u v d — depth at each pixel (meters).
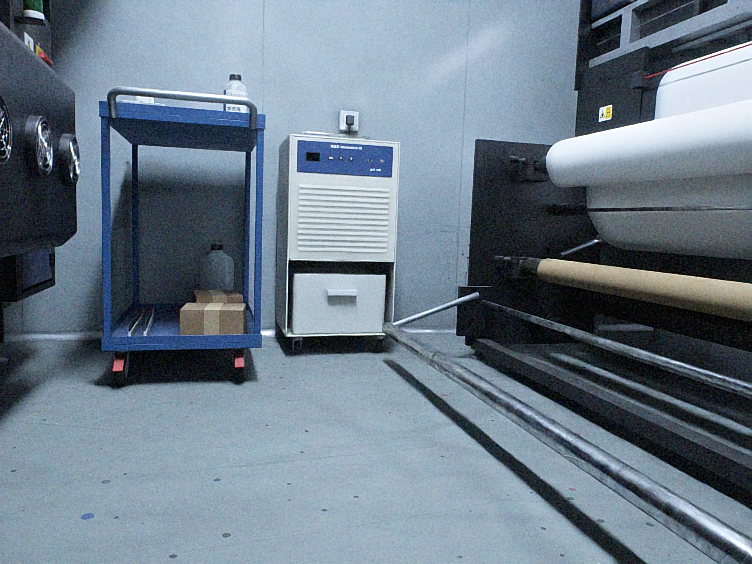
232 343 1.885
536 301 2.475
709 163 1.465
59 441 1.386
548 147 2.414
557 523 1.085
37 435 1.418
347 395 1.834
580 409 1.778
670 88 2.164
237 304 2.033
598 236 2.431
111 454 1.322
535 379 1.932
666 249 1.977
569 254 2.422
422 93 2.800
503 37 2.879
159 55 2.479
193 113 1.782
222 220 2.617
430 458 1.365
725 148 1.399
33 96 1.296
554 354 2.542
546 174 2.276
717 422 1.702
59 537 0.979
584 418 1.695
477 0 2.824
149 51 2.467
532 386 2.016
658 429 1.398
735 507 1.175
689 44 2.242
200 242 2.602
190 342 1.850
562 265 2.044
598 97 2.612
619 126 2.475
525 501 1.168
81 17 2.387
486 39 2.857
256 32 2.572
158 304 2.484
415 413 1.684
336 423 1.578
